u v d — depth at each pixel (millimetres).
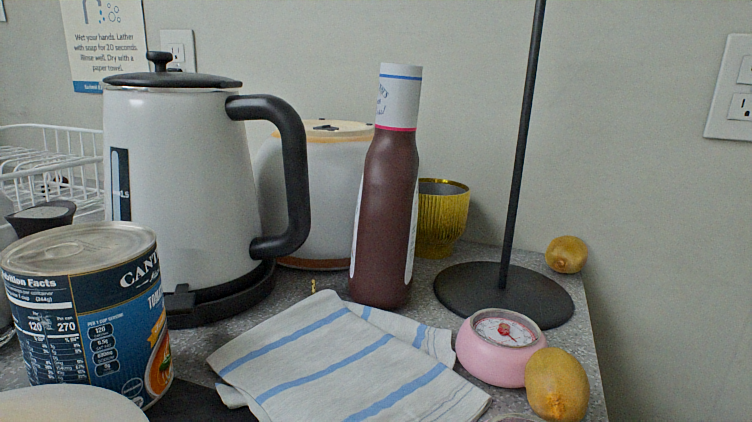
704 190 512
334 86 644
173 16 710
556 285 487
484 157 594
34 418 210
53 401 225
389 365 340
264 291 446
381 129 408
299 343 366
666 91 499
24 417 210
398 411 294
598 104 528
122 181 373
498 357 325
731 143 490
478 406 306
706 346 558
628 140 527
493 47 552
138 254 269
